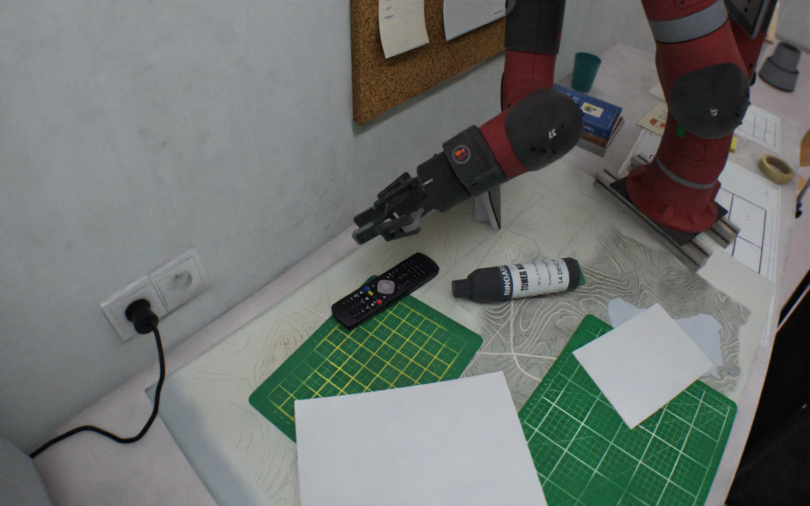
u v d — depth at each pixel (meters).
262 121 0.625
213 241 0.660
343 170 0.810
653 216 0.830
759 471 0.872
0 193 0.397
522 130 0.565
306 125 0.692
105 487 0.507
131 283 0.575
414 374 0.656
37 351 0.502
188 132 0.545
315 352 0.683
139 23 0.435
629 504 0.493
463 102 1.009
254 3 0.526
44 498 0.453
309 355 0.679
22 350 0.484
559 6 0.633
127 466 0.533
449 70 0.867
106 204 0.502
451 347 0.690
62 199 0.456
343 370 0.661
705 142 0.731
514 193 0.965
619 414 0.590
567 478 0.529
